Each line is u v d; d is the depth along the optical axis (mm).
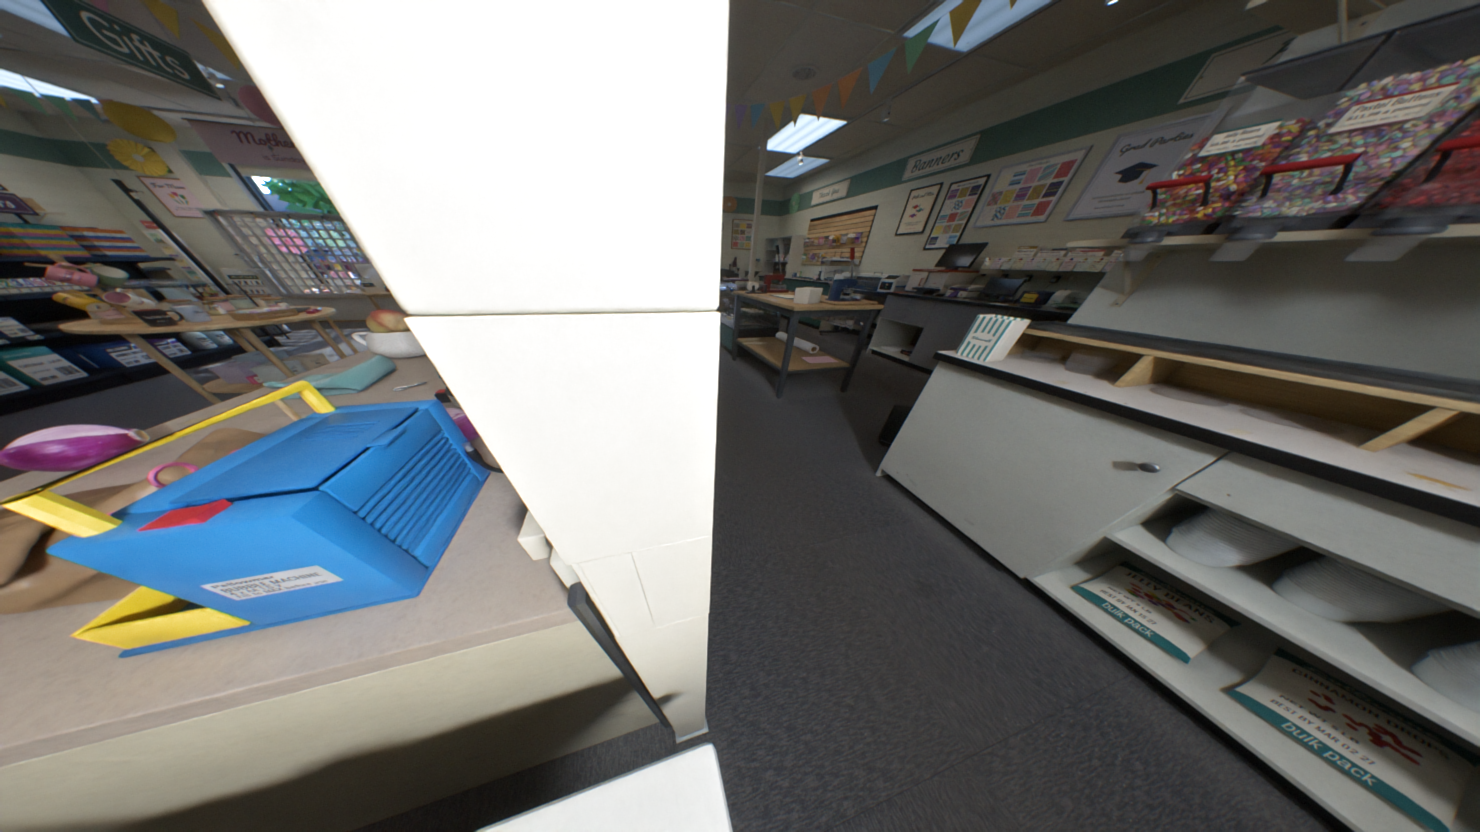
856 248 4350
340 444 209
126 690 177
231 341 2972
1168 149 1856
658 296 62
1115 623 832
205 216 3747
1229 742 681
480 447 411
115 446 350
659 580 145
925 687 764
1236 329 846
